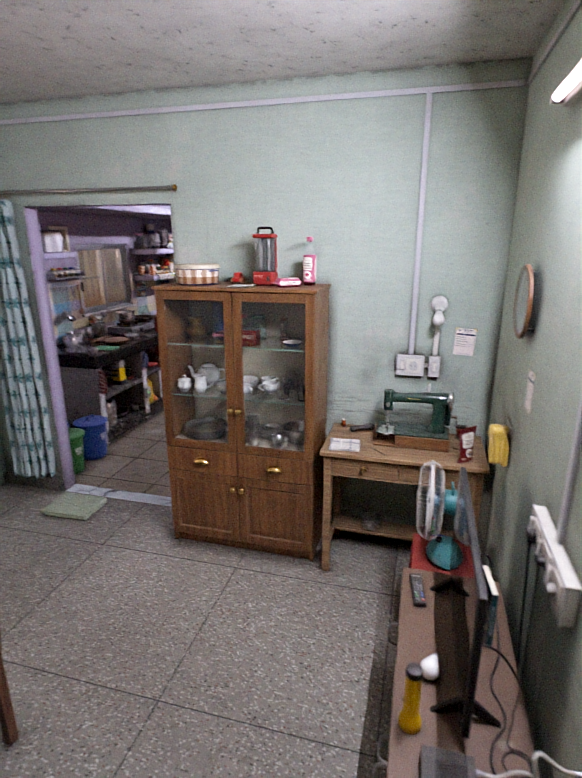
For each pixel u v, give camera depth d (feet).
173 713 6.556
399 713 4.524
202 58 7.524
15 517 11.205
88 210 14.701
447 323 8.870
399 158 8.331
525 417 6.110
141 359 16.679
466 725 4.173
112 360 14.993
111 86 8.890
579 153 4.681
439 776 3.928
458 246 8.474
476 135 7.947
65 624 8.080
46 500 11.935
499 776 3.964
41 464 11.914
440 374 9.155
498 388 8.319
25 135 9.999
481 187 8.134
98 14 6.063
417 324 9.014
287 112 8.591
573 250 4.628
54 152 9.938
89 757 6.001
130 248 19.192
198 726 6.380
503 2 5.778
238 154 9.004
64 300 15.827
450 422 9.357
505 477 7.118
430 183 8.315
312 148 8.649
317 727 6.364
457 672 4.750
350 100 8.281
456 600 5.303
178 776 5.786
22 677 7.101
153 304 21.062
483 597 3.816
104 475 13.197
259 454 9.204
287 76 8.359
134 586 8.963
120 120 9.403
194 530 10.101
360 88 8.192
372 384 9.547
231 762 5.940
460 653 4.633
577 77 4.299
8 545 10.177
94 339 16.676
